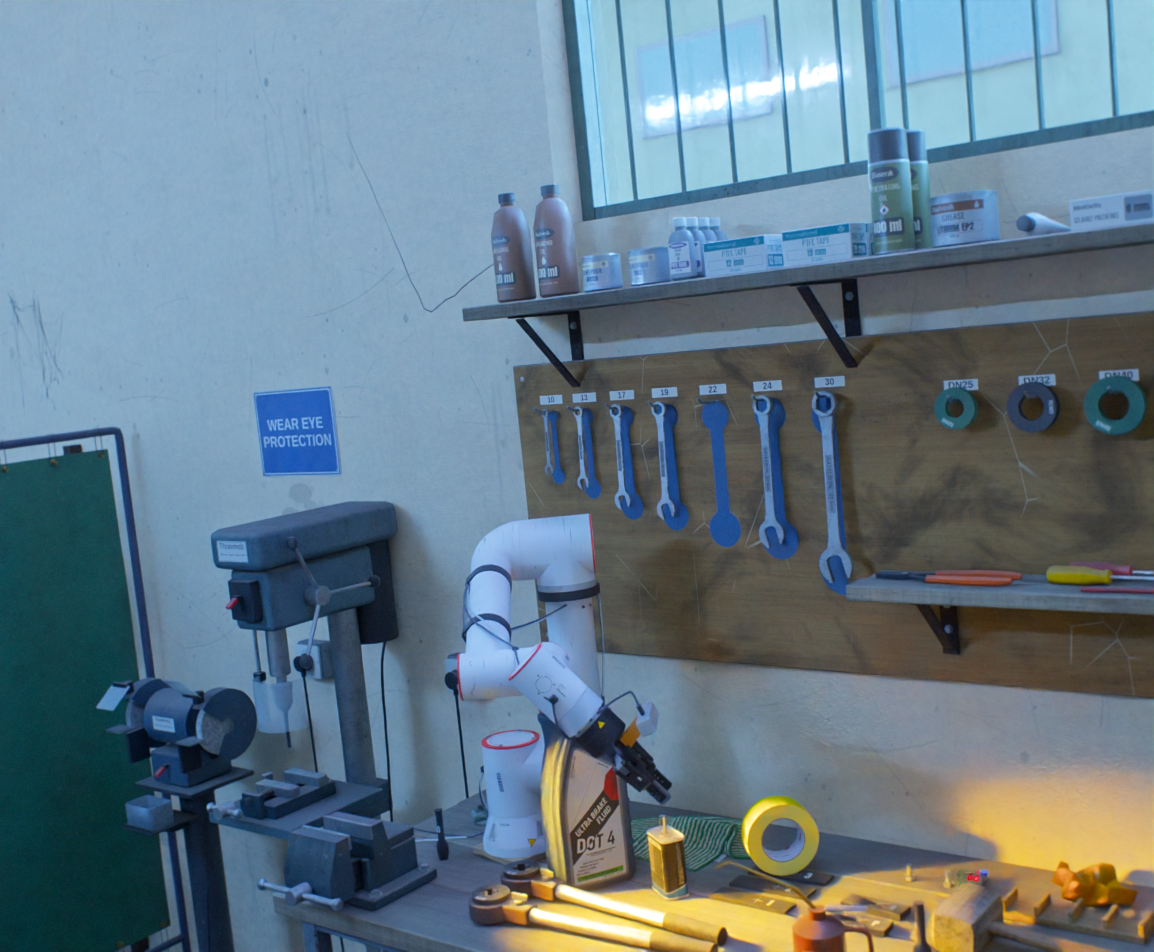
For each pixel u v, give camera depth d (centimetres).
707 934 218.4
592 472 283.9
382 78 308.2
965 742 242.5
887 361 239.6
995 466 230.1
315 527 301.3
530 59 281.4
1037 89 227.9
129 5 361.6
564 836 242.2
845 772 258.6
